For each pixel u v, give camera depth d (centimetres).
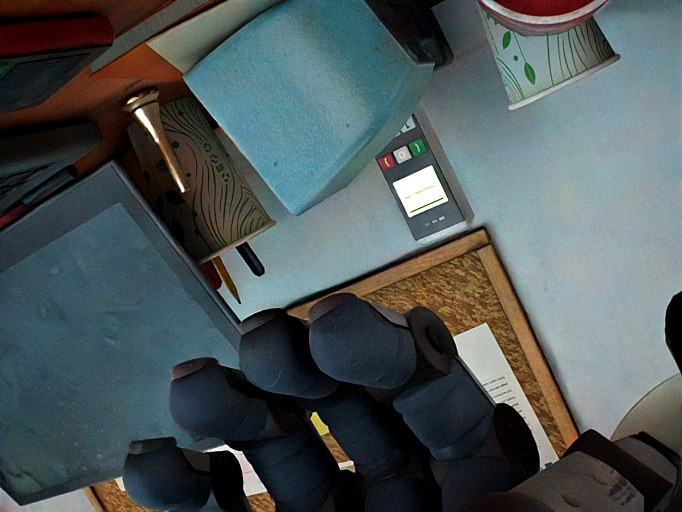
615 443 10.5
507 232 65.4
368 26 31.3
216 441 51.3
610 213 62.2
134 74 32.7
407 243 68.5
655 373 64.8
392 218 68.3
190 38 30.4
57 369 50.6
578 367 66.8
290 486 11.9
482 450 10.7
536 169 63.1
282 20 31.4
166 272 43.9
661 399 48.5
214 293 44.3
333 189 36.4
